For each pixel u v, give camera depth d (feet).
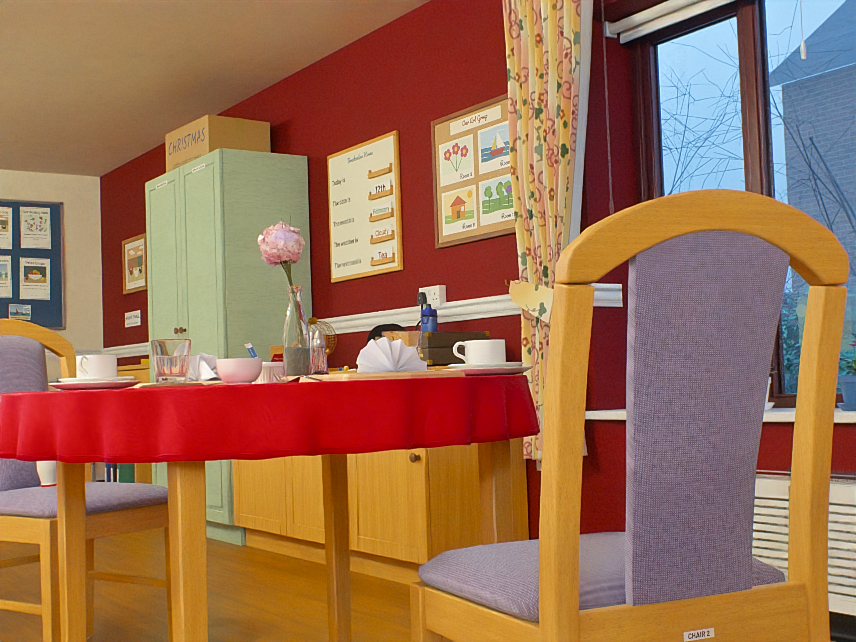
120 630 11.457
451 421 6.263
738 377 4.805
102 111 20.935
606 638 4.610
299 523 15.411
